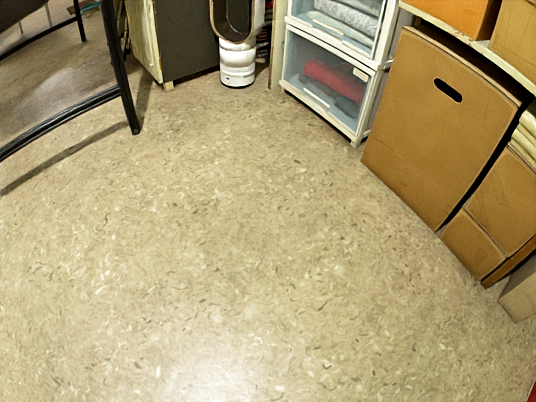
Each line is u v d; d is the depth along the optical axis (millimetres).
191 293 737
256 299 737
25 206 859
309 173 977
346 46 834
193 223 855
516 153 515
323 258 807
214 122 1106
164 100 1188
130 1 1026
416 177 834
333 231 857
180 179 944
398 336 680
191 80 1279
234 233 842
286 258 804
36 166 968
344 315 716
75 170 958
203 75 1305
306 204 907
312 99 1126
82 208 867
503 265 658
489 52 458
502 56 445
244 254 807
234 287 753
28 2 1558
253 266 788
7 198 875
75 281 727
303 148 1042
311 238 841
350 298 743
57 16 2266
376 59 781
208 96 1204
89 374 586
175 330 679
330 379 622
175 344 659
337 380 620
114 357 622
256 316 711
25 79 1412
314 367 640
